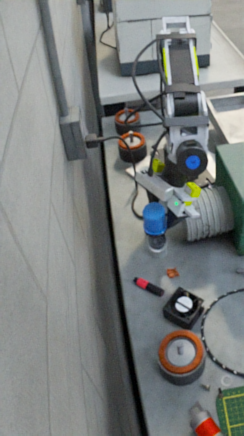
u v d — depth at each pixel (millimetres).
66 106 838
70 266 658
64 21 1211
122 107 1569
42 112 649
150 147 1209
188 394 603
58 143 779
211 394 606
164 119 720
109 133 1257
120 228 921
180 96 755
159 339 689
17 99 482
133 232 915
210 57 1820
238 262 862
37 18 705
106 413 637
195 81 804
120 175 1087
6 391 250
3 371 256
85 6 2229
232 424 561
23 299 354
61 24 1114
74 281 664
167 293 779
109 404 698
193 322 722
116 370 956
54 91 824
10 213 374
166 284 798
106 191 2225
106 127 1285
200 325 722
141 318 724
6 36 459
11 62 472
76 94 1340
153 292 767
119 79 1582
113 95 1474
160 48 878
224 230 880
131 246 878
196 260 859
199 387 616
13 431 237
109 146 1198
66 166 842
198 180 1065
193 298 748
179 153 705
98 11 2328
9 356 277
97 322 832
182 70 818
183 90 762
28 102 547
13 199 394
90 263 943
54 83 802
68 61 1204
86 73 2089
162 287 791
